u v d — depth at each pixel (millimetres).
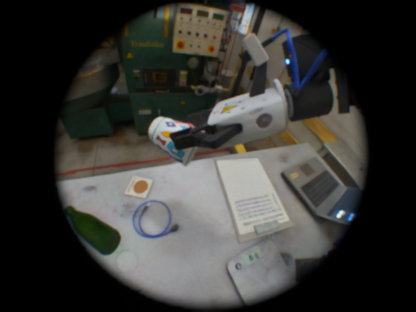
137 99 1370
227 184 528
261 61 153
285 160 698
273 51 1917
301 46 135
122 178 458
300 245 427
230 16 2638
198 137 176
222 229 421
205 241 389
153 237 362
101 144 1561
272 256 376
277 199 529
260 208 490
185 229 400
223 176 548
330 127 1414
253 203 497
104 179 439
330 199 560
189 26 930
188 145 206
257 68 162
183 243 374
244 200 498
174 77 1336
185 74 1327
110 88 1295
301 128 1759
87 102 1172
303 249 419
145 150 1648
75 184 400
